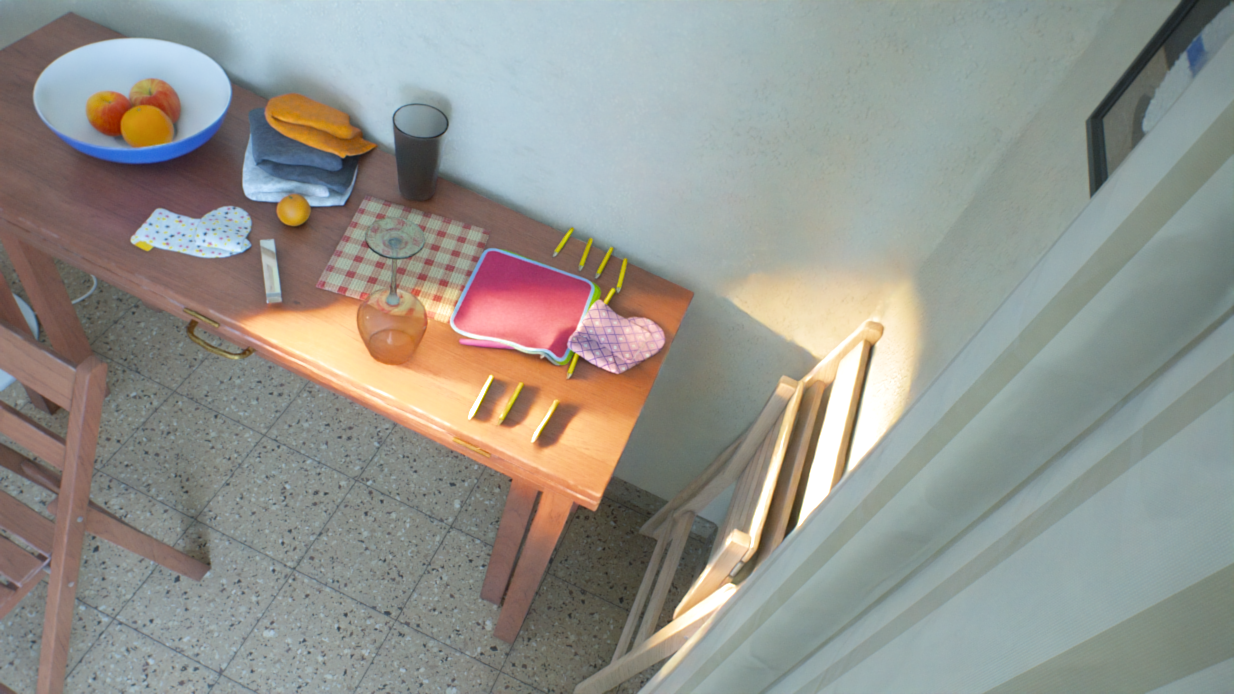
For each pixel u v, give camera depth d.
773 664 0.759
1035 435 0.442
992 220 1.009
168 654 1.589
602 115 1.277
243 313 1.183
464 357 1.229
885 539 0.546
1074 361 0.390
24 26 1.620
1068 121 0.900
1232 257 0.333
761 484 1.305
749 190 1.277
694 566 1.977
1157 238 0.331
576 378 1.254
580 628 1.819
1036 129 0.996
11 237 1.432
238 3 1.380
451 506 1.923
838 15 1.039
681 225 1.375
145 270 1.188
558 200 1.435
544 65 1.251
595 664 1.779
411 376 1.186
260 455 1.887
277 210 1.276
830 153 1.181
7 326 1.062
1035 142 0.979
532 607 1.823
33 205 1.210
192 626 1.631
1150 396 0.334
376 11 1.291
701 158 1.267
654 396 1.723
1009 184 1.006
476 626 1.768
